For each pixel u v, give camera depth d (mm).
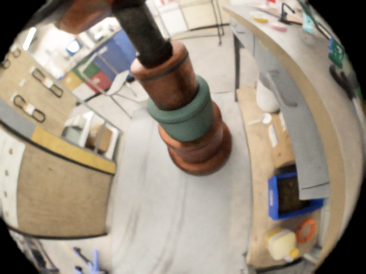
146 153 1257
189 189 967
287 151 519
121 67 1693
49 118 637
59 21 92
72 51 1616
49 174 607
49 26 1493
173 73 336
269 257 406
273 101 675
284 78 217
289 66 155
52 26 1577
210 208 848
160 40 291
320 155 124
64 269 822
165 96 407
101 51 1376
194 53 1798
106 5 109
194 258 698
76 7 79
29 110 454
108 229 1021
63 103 751
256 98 892
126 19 206
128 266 778
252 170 700
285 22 180
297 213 405
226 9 390
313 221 355
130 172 1227
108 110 1902
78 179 855
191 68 379
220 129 626
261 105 807
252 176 686
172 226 873
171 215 918
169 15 1953
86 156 950
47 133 610
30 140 477
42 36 1679
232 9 337
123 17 200
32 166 478
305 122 168
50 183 600
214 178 937
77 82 1887
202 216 840
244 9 315
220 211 813
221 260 628
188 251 740
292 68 147
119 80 1221
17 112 361
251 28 252
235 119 1081
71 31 146
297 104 188
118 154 1392
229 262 599
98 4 97
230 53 1525
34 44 1737
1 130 223
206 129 594
